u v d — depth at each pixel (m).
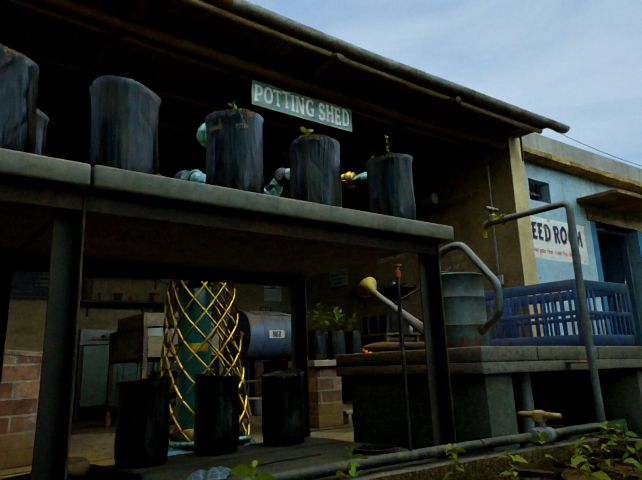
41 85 4.822
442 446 1.134
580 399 2.081
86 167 0.949
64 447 0.889
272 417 1.640
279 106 4.321
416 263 6.881
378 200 1.503
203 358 2.210
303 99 4.482
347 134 5.948
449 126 5.482
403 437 1.688
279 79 4.348
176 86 4.828
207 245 1.425
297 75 4.654
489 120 5.609
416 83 4.797
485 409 1.474
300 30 3.793
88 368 6.113
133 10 3.580
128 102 1.095
